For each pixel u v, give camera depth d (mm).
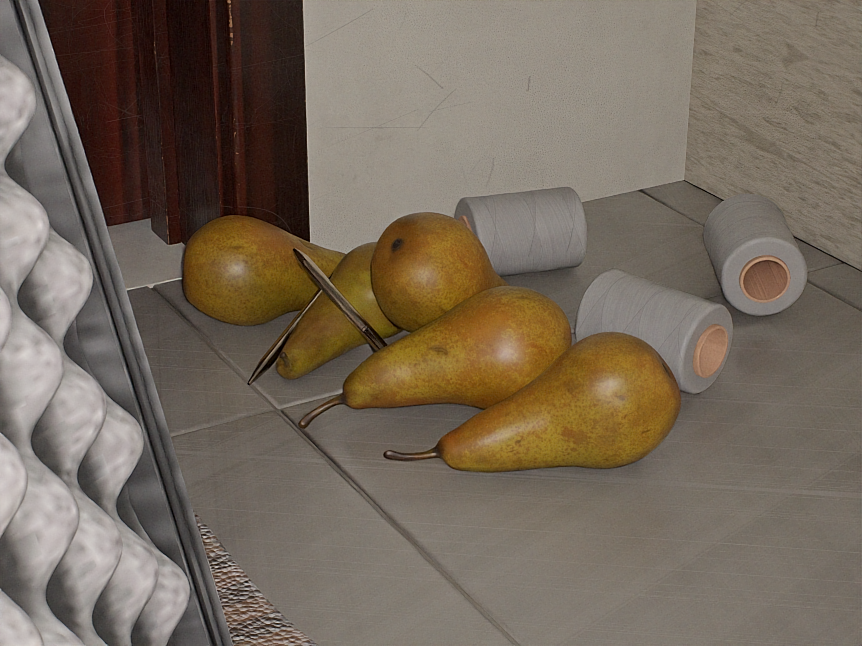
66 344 535
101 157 1255
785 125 1270
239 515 936
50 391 459
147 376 562
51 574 448
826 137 1234
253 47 1142
